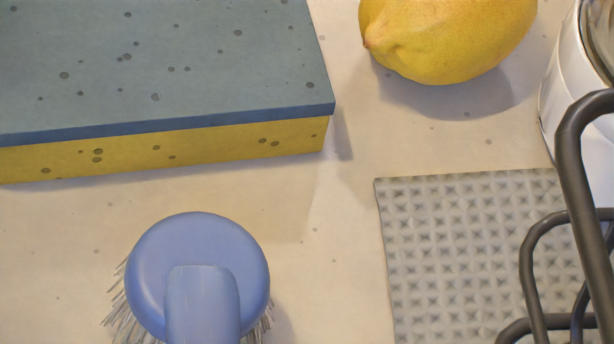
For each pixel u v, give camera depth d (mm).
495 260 483
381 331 464
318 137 494
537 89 532
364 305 469
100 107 465
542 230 400
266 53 487
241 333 425
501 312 472
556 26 552
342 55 529
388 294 473
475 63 499
